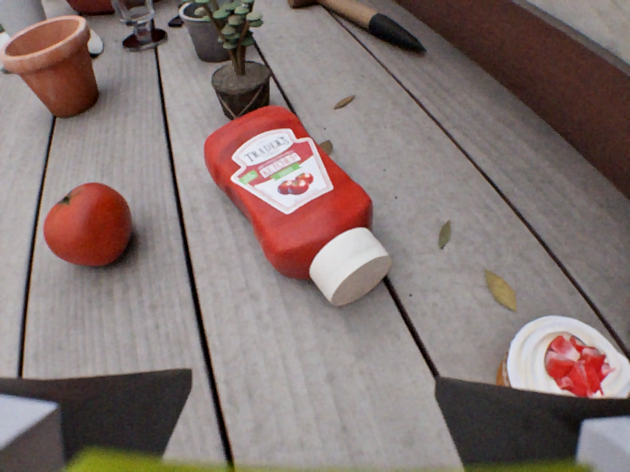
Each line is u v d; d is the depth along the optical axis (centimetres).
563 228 28.7
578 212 29.7
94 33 50.5
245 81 35.1
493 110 38.3
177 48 49.3
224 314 25.4
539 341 18.7
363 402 21.7
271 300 26.0
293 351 23.7
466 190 31.5
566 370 17.2
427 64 44.2
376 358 23.3
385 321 24.7
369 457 19.9
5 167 36.1
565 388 17.1
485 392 7.5
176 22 53.5
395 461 19.7
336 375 22.7
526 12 34.3
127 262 28.3
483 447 7.3
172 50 49.0
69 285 27.2
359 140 35.8
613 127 29.6
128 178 33.9
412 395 21.8
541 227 28.9
